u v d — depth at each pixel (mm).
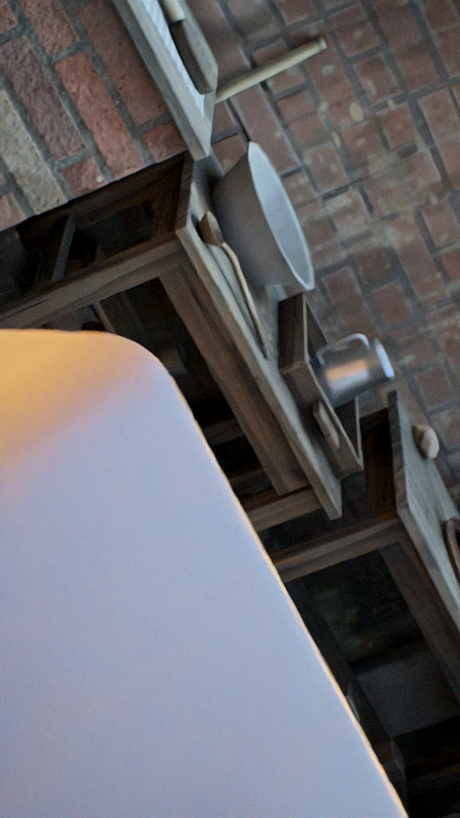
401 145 3709
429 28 3574
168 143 3193
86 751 86
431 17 3562
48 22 3082
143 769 90
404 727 4466
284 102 3667
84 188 3246
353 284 3885
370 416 3930
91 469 92
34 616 85
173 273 3304
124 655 91
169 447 98
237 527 103
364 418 3935
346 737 109
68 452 90
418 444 3867
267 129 3700
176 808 92
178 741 93
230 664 99
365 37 3586
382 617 4365
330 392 3618
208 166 3583
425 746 4582
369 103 3664
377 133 3696
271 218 3682
